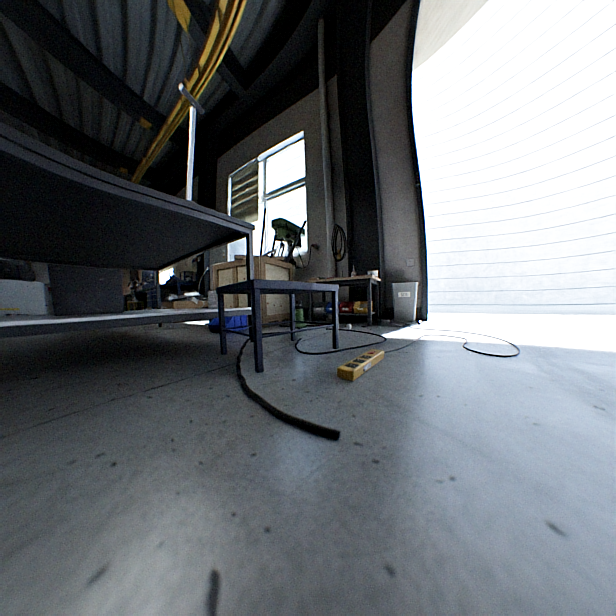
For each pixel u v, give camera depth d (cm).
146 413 39.9
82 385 52.3
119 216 82.1
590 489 21.1
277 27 269.0
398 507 19.3
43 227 86.6
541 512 18.4
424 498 20.0
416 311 225.5
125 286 803.0
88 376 59.8
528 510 18.4
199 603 13.3
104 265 169.2
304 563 14.9
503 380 49.0
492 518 17.6
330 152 266.1
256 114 343.6
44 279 578.0
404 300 209.6
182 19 242.7
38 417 36.8
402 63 199.9
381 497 20.9
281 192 342.7
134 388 52.6
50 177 54.9
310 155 285.1
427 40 219.2
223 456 28.9
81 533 17.8
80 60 303.6
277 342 122.6
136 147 467.9
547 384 44.4
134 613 13.5
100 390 49.5
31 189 60.7
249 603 13.1
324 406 45.2
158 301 218.4
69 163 50.7
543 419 31.6
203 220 93.5
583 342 85.7
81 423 34.3
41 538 18.1
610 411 34.7
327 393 52.0
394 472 24.6
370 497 21.1
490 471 22.4
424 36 216.4
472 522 17.2
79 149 421.6
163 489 21.8
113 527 17.8
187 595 13.7
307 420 39.7
